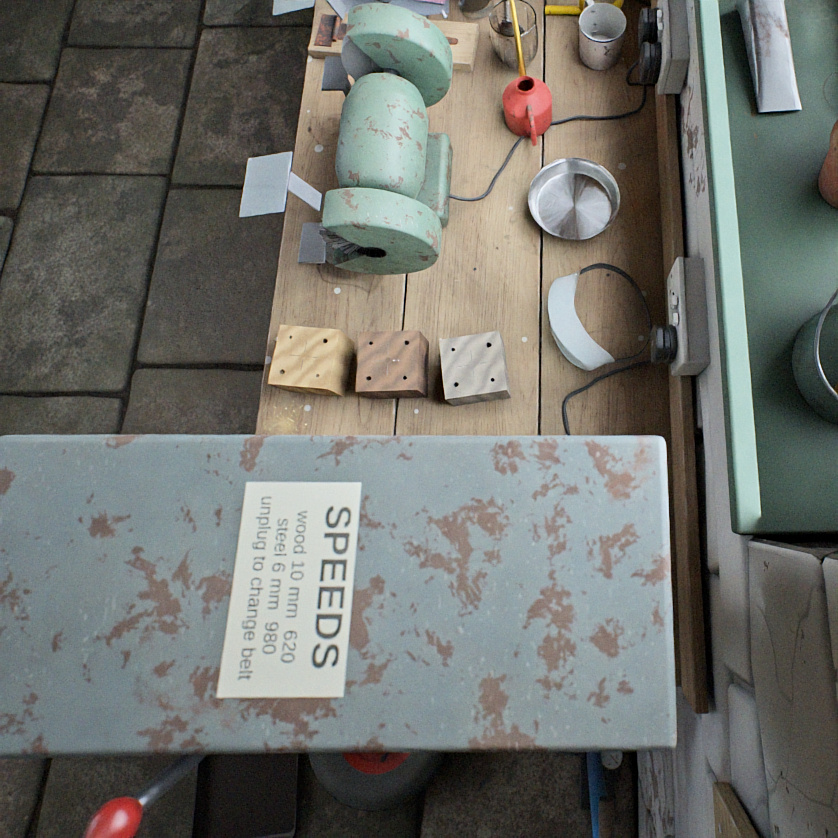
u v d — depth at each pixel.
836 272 0.685
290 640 0.294
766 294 0.678
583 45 1.067
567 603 0.300
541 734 0.284
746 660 0.611
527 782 1.563
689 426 0.847
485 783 1.563
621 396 0.948
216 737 0.283
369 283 0.997
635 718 0.286
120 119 2.089
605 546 0.307
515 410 0.942
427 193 0.980
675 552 0.886
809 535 1.253
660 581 0.303
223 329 1.886
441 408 0.942
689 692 0.783
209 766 1.566
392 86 0.877
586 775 1.556
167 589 0.301
